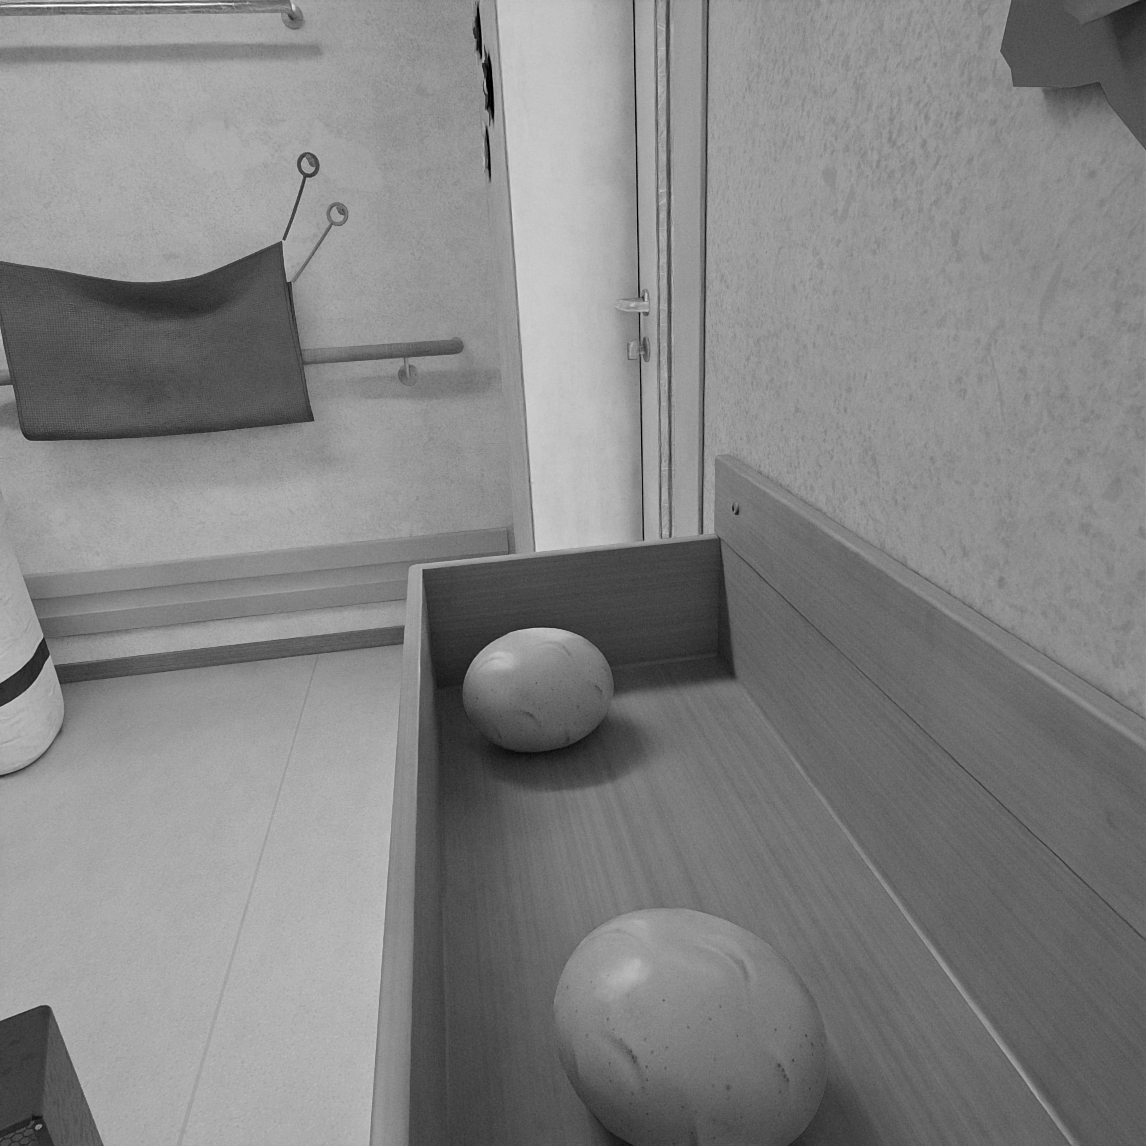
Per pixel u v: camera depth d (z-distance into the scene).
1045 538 0.233
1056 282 0.219
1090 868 0.213
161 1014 1.301
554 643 0.418
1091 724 0.207
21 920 1.509
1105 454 0.209
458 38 1.984
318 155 2.024
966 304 0.257
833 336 0.345
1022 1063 0.254
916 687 0.288
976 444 0.259
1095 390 0.210
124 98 1.916
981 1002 0.272
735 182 0.434
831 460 0.359
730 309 0.462
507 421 2.248
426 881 0.270
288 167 2.023
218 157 1.990
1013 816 0.245
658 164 1.447
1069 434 0.220
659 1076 0.210
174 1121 1.135
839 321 0.339
